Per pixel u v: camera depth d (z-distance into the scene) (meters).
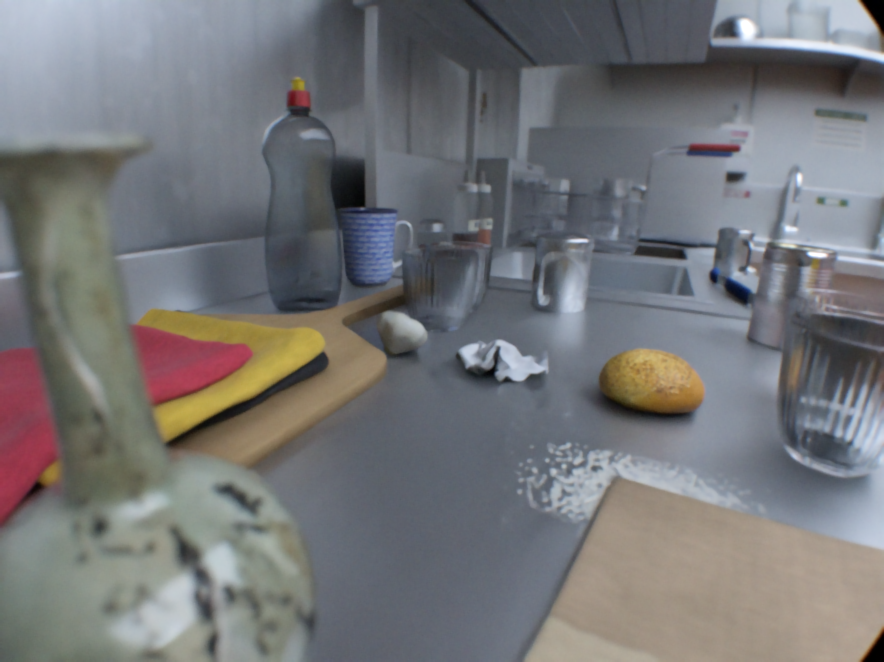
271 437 0.269
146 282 0.517
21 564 0.090
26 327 0.408
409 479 0.251
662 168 1.626
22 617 0.082
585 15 0.764
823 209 1.911
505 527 0.215
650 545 0.196
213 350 0.311
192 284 0.574
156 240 0.567
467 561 0.195
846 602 0.154
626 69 2.173
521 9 0.757
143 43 0.501
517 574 0.188
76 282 0.088
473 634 0.160
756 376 0.400
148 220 0.553
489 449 0.282
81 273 0.089
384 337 0.431
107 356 0.096
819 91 1.815
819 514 0.215
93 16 0.443
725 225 2.126
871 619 0.142
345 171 0.884
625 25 0.794
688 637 0.150
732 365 0.427
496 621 0.165
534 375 0.397
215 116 0.612
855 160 1.816
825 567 0.175
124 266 0.491
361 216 0.685
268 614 0.104
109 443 0.098
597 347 0.473
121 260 0.486
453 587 0.181
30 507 0.106
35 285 0.086
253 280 0.663
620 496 0.230
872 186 1.806
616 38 0.871
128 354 0.101
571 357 0.442
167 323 0.405
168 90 0.543
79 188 0.084
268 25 0.660
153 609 0.089
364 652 0.152
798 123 1.894
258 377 0.299
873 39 1.614
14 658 0.079
